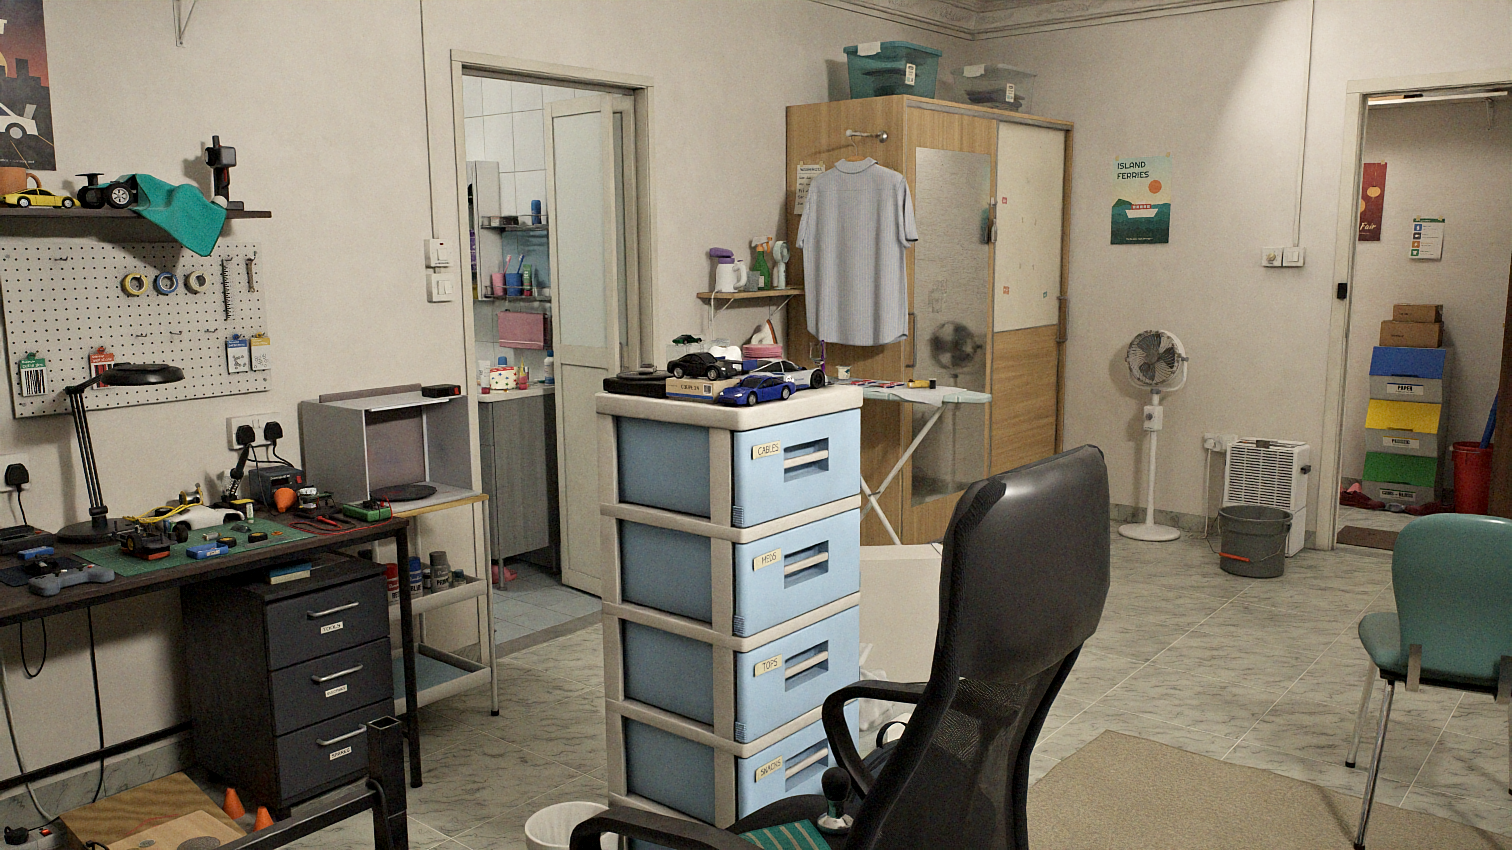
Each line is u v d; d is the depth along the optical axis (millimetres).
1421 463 6145
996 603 1275
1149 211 5723
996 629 1279
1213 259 5562
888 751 2332
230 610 2954
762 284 4881
